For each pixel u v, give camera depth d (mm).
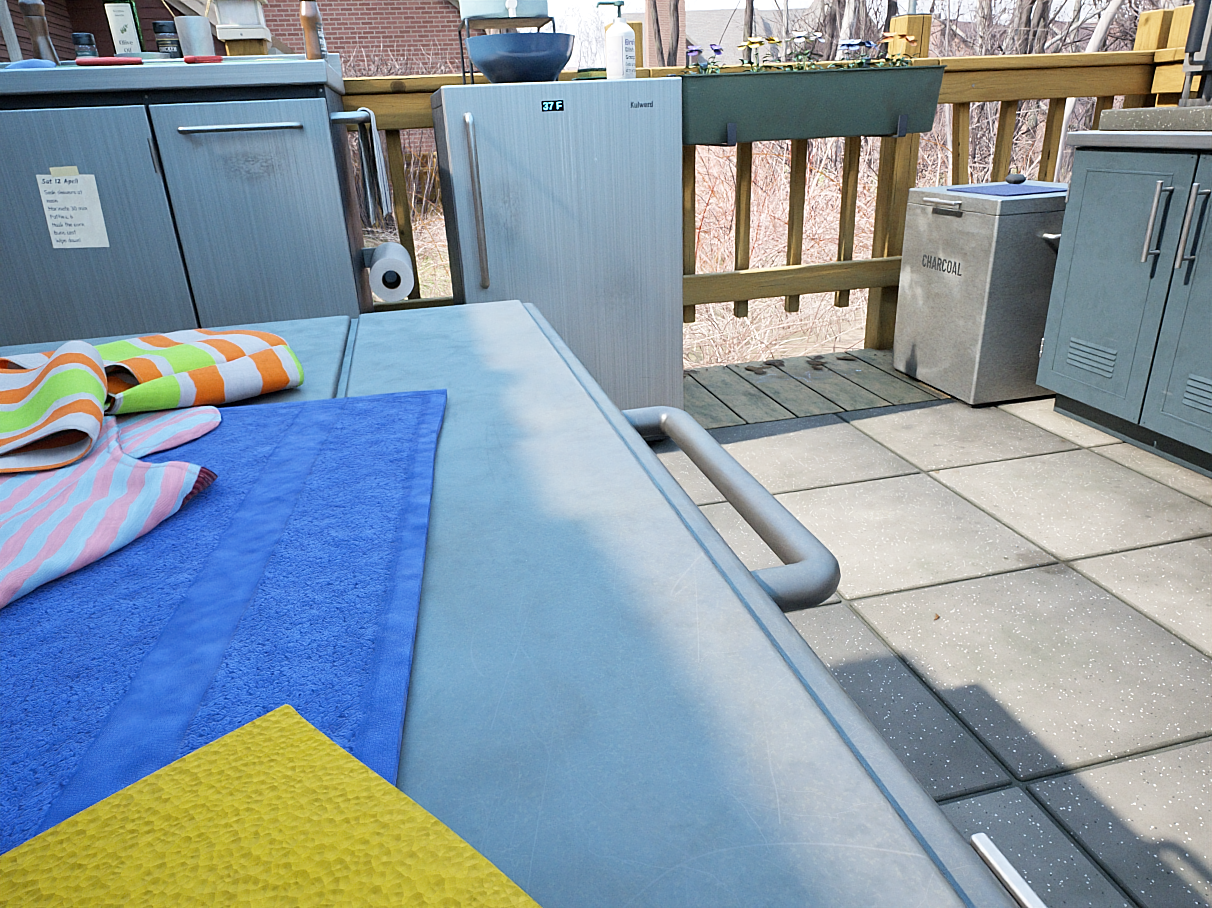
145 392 440
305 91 1547
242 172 1554
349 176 1956
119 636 257
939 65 2213
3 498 351
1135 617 1312
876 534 1603
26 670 243
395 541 307
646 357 1921
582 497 347
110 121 1475
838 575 323
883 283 2672
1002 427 2098
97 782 199
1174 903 848
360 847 151
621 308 1863
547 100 1664
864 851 176
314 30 1899
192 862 149
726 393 2445
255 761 173
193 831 156
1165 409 1772
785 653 252
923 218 2317
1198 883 868
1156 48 2634
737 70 2301
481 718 221
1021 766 1030
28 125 1448
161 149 1509
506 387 496
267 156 1554
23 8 1795
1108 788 992
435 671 241
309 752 175
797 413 2257
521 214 1734
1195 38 1656
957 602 1373
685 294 2526
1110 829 936
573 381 501
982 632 1292
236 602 273
